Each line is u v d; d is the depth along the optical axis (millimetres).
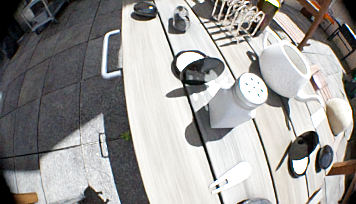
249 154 193
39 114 642
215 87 232
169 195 160
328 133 230
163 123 199
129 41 256
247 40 305
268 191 170
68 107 704
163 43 261
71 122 671
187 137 195
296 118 231
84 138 651
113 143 669
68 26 1026
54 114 668
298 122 228
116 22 1057
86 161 604
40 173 496
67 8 1217
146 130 192
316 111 250
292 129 220
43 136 594
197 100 219
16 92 652
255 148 198
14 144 488
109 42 944
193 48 264
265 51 226
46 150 566
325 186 636
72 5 1249
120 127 708
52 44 908
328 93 447
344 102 315
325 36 2374
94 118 705
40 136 587
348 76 1736
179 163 179
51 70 792
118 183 590
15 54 823
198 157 185
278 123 221
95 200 525
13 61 781
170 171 174
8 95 615
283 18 635
